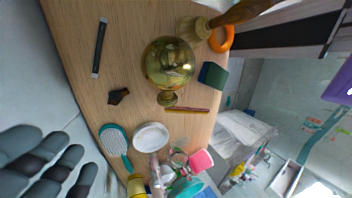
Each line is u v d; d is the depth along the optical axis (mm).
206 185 924
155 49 117
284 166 920
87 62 148
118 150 231
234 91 1648
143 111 236
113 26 143
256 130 1106
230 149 880
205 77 233
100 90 176
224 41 248
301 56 364
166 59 116
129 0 135
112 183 248
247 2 80
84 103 171
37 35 97
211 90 303
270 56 479
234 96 1713
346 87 201
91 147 192
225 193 837
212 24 133
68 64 137
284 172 880
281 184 840
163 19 169
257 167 1052
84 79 156
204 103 313
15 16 74
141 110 232
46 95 104
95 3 120
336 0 219
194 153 430
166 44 115
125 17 144
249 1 79
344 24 233
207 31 154
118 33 150
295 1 298
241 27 513
